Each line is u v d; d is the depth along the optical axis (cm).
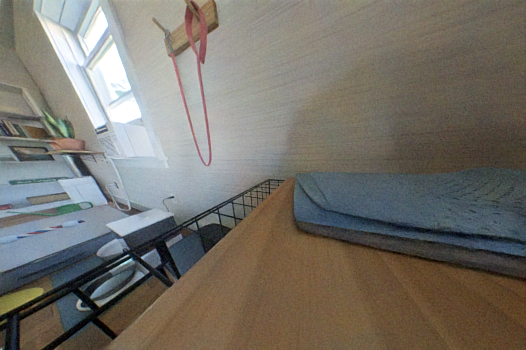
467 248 5.6
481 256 5.2
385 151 26.3
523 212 6.1
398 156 25.6
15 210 110.6
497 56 17.4
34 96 124.0
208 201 62.7
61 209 100.2
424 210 6.7
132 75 51.2
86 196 120.9
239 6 28.4
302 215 7.8
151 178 82.9
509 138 19.3
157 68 45.9
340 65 24.6
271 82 31.1
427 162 24.1
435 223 5.8
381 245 6.5
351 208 6.8
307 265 5.8
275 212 11.7
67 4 64.9
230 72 34.7
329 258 6.2
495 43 17.2
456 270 5.4
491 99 18.8
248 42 30.1
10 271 45.2
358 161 29.0
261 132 37.0
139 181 94.3
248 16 28.3
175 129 53.9
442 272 5.4
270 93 32.1
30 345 31.4
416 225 5.8
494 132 19.7
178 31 35.5
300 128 31.9
